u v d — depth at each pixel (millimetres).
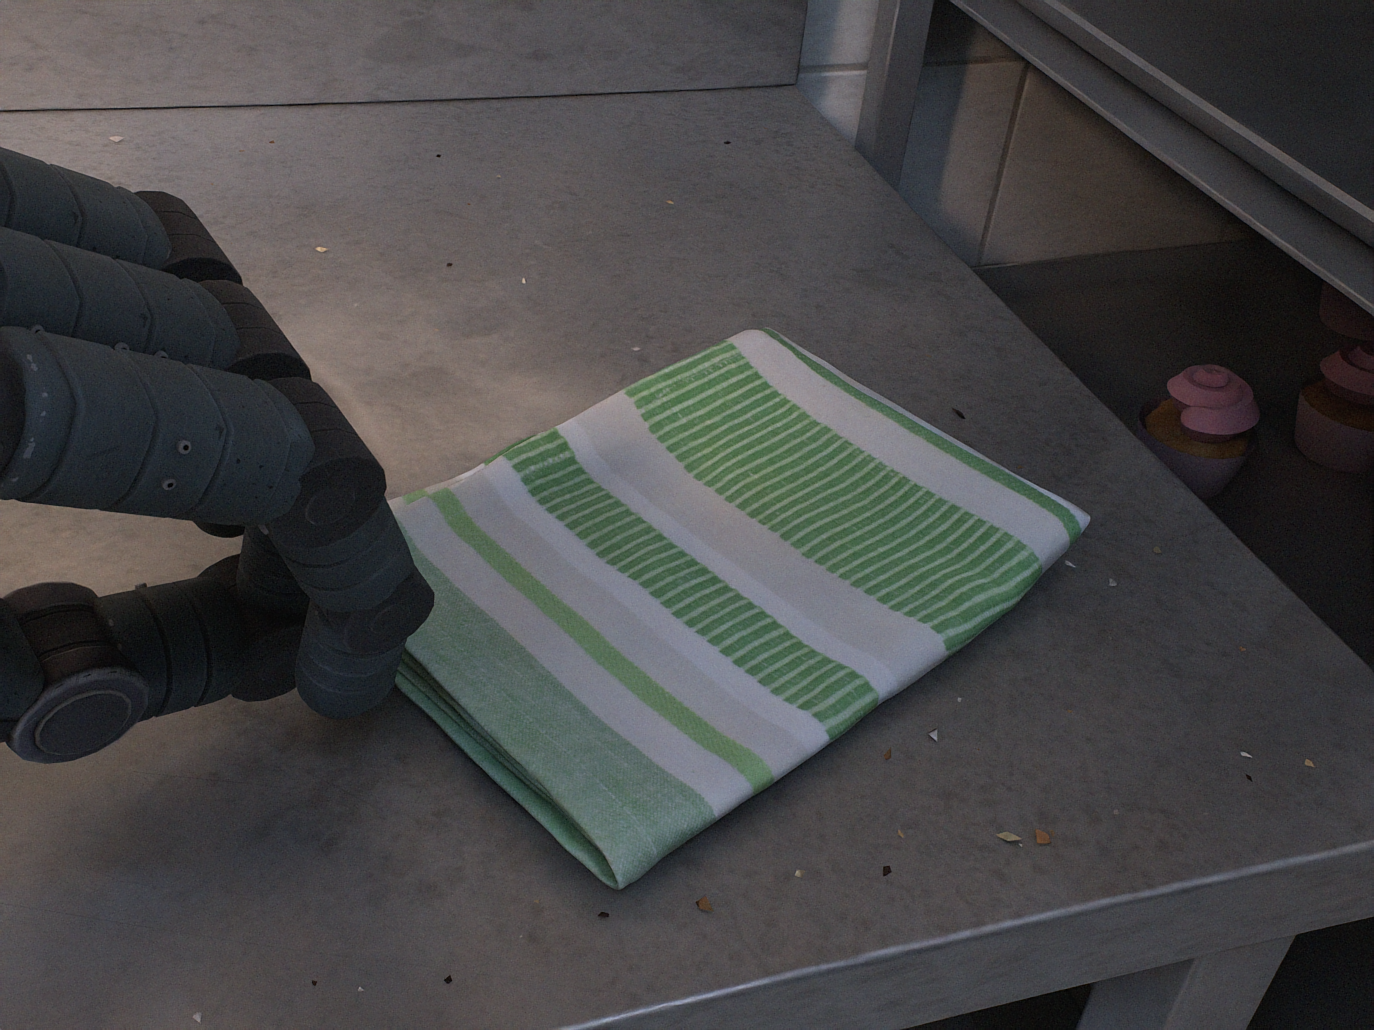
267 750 430
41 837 400
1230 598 525
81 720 372
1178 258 1068
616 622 471
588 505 517
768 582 493
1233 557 545
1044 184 1017
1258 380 966
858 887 408
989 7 837
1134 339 998
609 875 397
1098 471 583
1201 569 538
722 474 539
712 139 812
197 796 415
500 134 793
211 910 385
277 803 415
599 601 478
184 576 488
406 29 790
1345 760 466
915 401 614
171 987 367
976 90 954
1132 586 526
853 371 629
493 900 394
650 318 650
